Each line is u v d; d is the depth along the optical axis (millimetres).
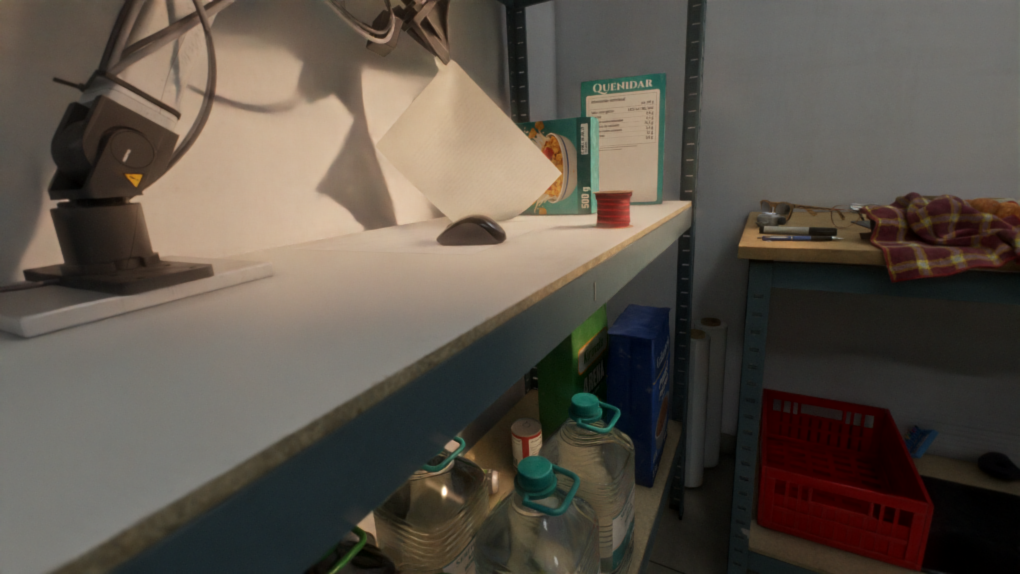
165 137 412
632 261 605
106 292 351
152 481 146
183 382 219
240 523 154
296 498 172
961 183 1115
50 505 136
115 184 374
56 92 469
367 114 837
